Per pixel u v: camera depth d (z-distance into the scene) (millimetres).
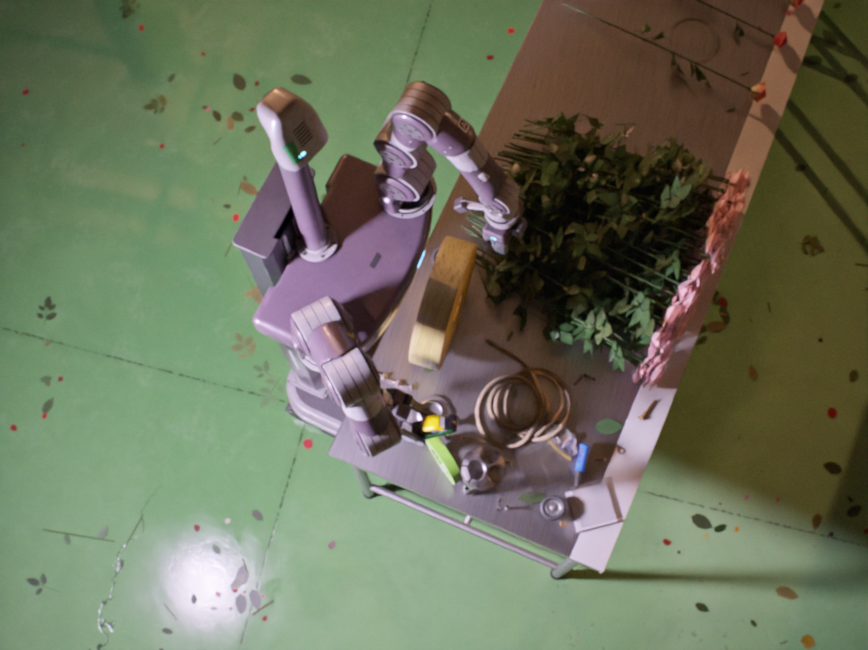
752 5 3196
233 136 4018
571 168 2841
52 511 3670
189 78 4080
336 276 2488
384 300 2474
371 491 3577
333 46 4110
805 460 3704
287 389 3533
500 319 2951
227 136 4018
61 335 3828
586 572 3614
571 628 3568
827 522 3650
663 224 2752
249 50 4108
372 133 4017
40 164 3995
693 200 2912
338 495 3683
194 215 3939
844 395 3761
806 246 3901
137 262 3895
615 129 3092
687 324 2944
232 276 3880
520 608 3585
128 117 4041
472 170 2199
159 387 3779
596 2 3197
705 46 3160
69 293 3867
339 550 3636
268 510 3671
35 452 3722
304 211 2269
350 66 4088
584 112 3106
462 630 3568
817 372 3783
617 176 2852
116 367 3798
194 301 3857
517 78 3134
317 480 3696
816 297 3852
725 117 3101
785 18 3183
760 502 3669
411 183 2388
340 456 2859
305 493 3685
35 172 3987
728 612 3577
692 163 2917
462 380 2909
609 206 2795
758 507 3665
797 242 3904
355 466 2870
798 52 3153
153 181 3974
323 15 4145
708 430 3733
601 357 2924
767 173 3973
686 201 2835
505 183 2288
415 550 3635
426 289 2645
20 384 3783
